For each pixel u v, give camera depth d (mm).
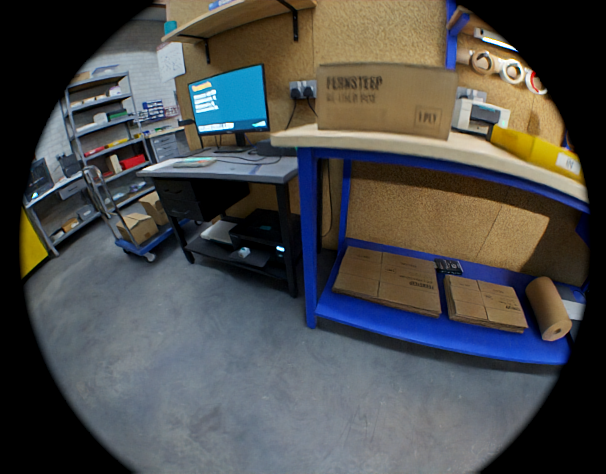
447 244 1133
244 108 930
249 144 1187
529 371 637
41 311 966
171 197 1059
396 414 651
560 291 753
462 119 563
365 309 885
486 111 509
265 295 1188
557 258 824
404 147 340
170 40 774
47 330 848
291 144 421
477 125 550
